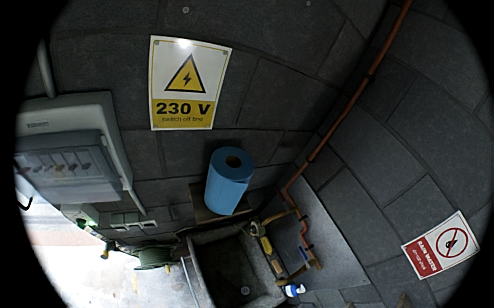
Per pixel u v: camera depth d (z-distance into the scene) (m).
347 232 0.472
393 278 0.278
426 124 0.248
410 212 0.284
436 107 0.215
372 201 0.399
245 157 0.392
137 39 0.153
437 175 0.223
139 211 0.472
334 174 0.539
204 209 0.437
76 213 0.241
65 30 0.066
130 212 0.450
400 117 0.314
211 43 0.216
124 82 0.188
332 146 0.543
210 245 0.946
